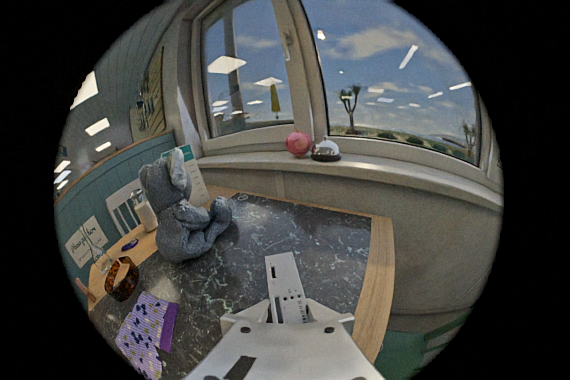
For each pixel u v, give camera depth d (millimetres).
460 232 149
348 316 69
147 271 178
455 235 166
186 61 471
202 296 153
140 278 157
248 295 159
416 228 264
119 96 728
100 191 339
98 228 316
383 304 107
